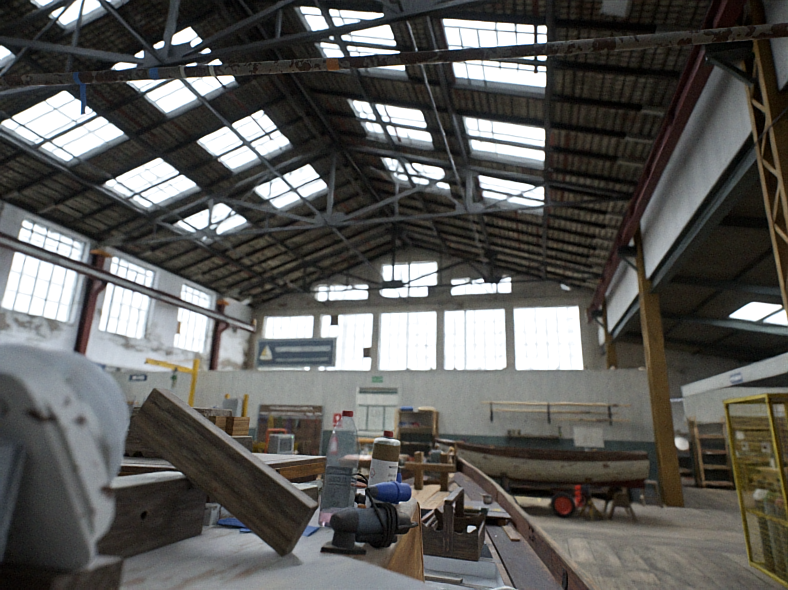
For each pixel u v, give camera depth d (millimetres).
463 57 1992
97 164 13266
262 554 1005
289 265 21845
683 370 18662
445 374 12309
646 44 1906
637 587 4484
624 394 11087
